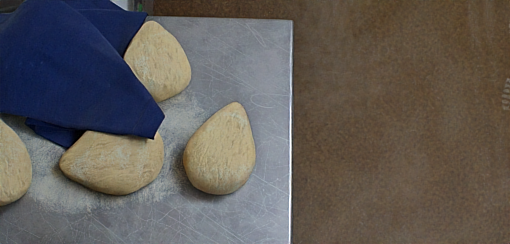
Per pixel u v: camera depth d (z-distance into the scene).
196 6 2.133
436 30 2.126
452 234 1.978
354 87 2.079
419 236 1.975
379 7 2.141
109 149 1.027
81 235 1.044
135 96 1.037
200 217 1.054
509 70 2.099
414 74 2.091
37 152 1.073
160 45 1.073
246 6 2.136
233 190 1.045
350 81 2.083
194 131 1.085
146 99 1.033
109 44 1.080
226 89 1.102
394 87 2.080
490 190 2.010
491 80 2.090
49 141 1.078
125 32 1.112
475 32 2.127
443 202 1.999
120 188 1.030
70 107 1.060
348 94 2.073
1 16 1.117
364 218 1.985
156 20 1.129
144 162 1.030
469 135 2.048
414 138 2.044
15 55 1.052
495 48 2.115
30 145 1.076
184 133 1.084
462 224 1.985
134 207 1.056
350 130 2.047
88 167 1.026
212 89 1.102
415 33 2.123
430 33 2.124
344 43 2.111
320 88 2.076
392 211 1.991
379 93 2.075
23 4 1.089
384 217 1.987
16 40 1.058
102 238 1.044
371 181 2.011
